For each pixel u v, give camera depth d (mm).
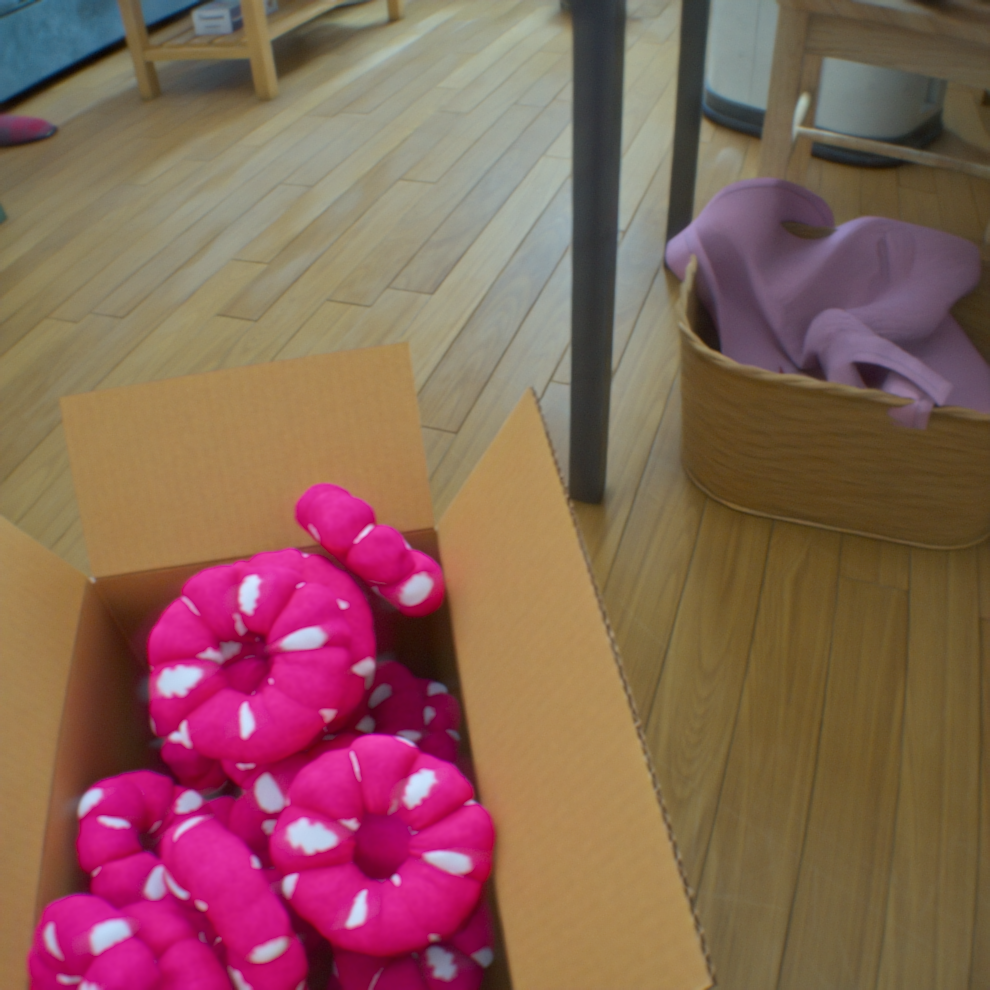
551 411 1039
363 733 568
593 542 886
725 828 660
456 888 400
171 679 422
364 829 442
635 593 837
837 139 1144
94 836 448
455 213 1426
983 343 954
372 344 1155
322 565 496
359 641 481
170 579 592
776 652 780
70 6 2150
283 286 1278
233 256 1359
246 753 417
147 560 581
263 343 1169
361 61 2106
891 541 867
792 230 969
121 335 1207
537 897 385
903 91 1446
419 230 1386
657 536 889
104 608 593
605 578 852
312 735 432
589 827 367
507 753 442
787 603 820
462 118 1755
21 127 1854
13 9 2023
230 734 416
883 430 764
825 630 795
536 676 437
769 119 955
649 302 1207
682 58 1044
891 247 920
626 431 1009
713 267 941
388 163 1595
